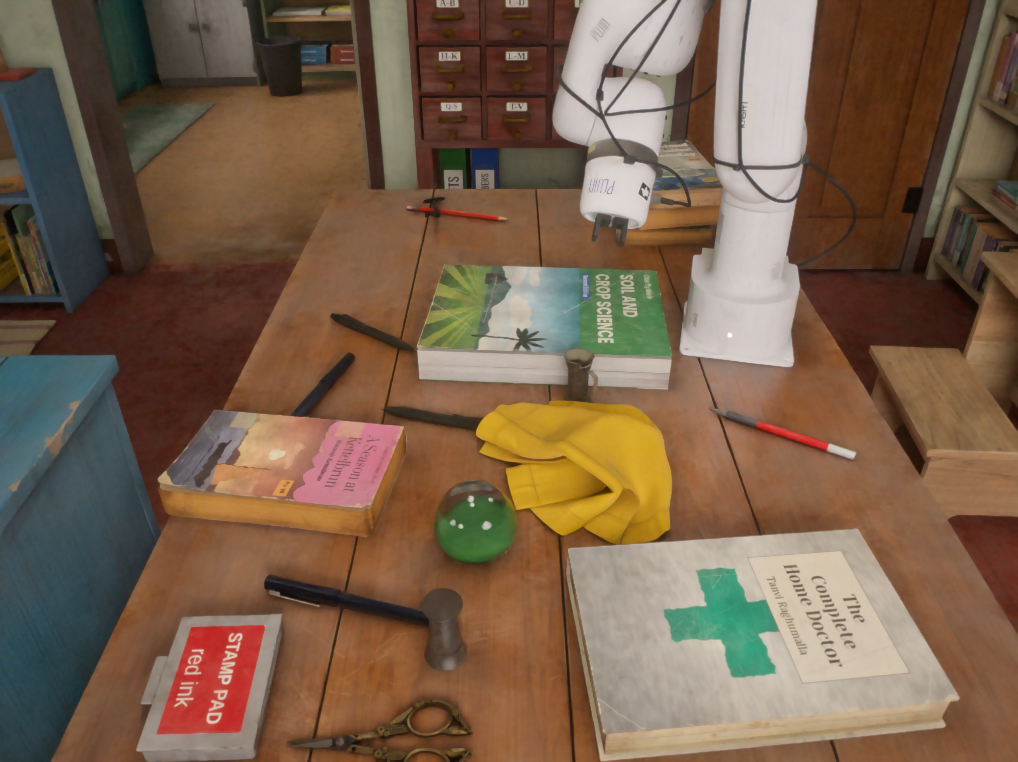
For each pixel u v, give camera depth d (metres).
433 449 0.808
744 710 0.526
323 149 3.947
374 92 2.478
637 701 0.532
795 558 0.638
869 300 2.633
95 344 2.422
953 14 2.339
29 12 2.354
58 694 0.614
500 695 0.575
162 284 2.750
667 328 1.005
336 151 3.919
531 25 1.992
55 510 0.615
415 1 2.015
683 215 1.189
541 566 0.678
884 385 1.884
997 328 1.821
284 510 0.706
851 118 2.516
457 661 0.593
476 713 0.562
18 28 2.378
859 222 2.703
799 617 0.589
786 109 0.713
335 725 0.555
